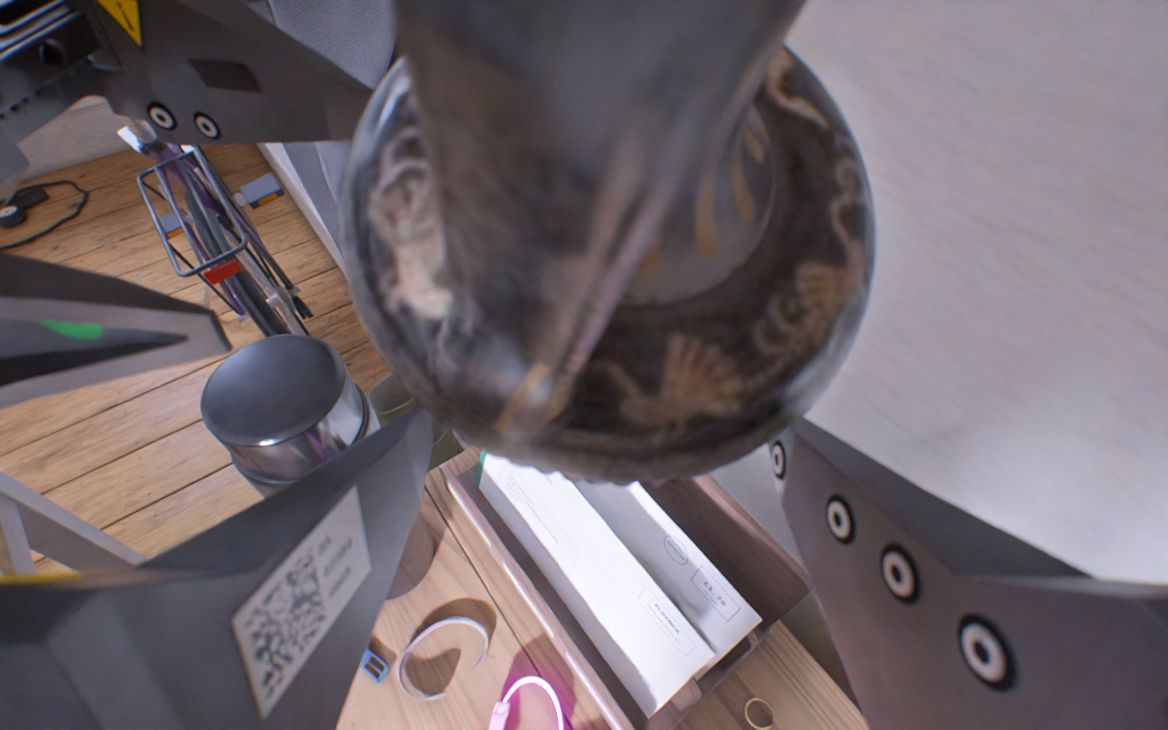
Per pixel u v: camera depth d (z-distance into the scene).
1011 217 0.211
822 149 0.094
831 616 0.100
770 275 0.088
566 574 0.420
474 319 0.073
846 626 0.096
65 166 2.078
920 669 0.078
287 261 1.813
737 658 0.377
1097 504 0.233
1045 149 0.193
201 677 0.065
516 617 0.439
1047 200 0.199
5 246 1.814
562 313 0.056
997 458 0.261
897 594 0.081
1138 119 0.171
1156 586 0.058
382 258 0.087
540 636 0.431
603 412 0.084
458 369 0.083
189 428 1.444
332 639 0.091
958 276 0.237
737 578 0.417
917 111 0.220
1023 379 0.234
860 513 0.089
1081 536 0.245
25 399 0.105
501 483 0.457
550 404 0.081
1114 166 0.180
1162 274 0.183
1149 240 0.182
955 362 0.256
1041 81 0.185
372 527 0.101
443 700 0.405
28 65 0.134
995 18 0.188
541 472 0.092
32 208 1.943
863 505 0.088
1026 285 0.217
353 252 0.091
